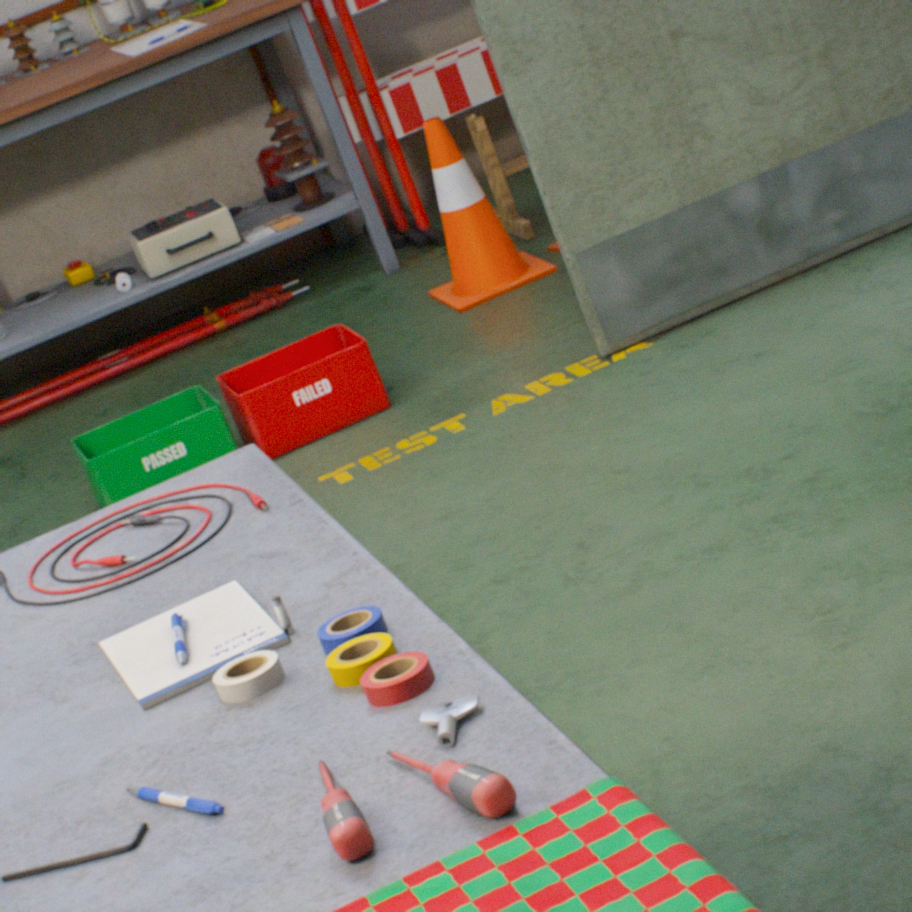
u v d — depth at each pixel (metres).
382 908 1.923
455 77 7.323
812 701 3.936
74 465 6.504
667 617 4.402
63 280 7.465
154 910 2.054
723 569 4.507
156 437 5.887
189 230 7.058
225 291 7.648
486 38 5.589
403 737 2.189
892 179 5.885
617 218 5.740
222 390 6.117
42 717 2.522
